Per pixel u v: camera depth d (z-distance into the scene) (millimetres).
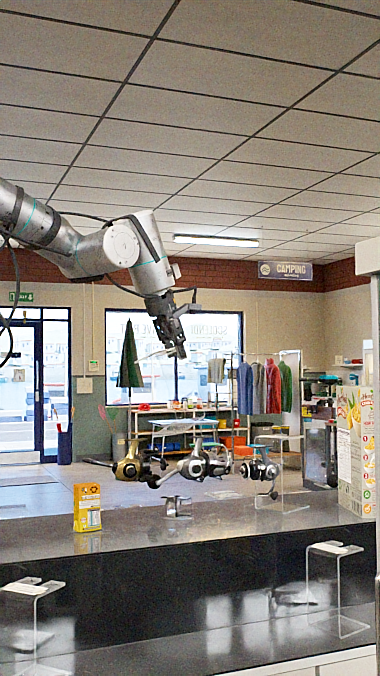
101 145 5332
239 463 9547
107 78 4113
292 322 11304
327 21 3468
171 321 1557
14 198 1412
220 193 6825
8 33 3553
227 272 10892
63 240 1498
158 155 5596
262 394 8771
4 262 9601
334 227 8534
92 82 4167
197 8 3329
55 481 8115
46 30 3526
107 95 4366
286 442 9001
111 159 5687
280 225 8377
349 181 6441
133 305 10286
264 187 6619
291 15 3405
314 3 3290
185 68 3989
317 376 11445
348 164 5904
